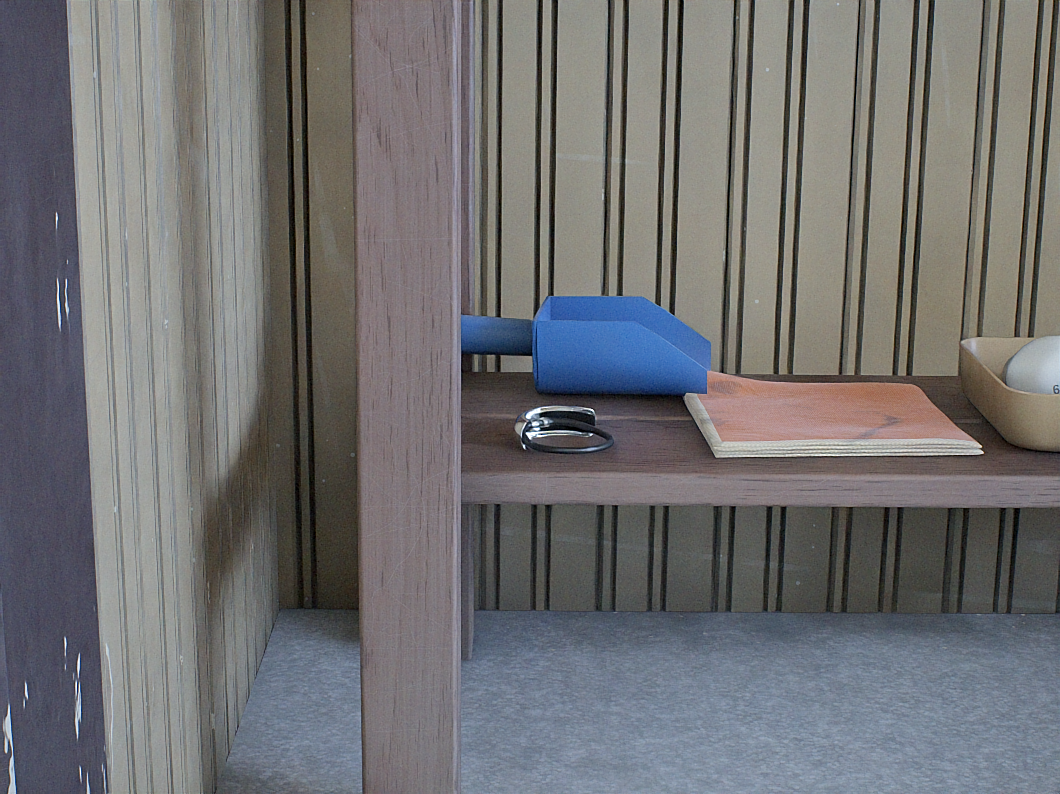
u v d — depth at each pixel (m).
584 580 1.307
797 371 1.269
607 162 1.237
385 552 0.916
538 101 1.225
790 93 1.221
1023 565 1.305
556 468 0.965
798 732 1.119
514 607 1.312
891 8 1.206
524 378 1.151
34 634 0.643
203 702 0.995
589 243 1.245
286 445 1.281
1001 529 1.301
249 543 1.160
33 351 0.640
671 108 1.223
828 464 0.976
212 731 1.031
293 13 1.206
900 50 1.213
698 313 1.258
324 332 1.261
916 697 1.171
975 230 1.244
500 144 1.230
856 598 1.311
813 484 0.960
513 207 1.239
